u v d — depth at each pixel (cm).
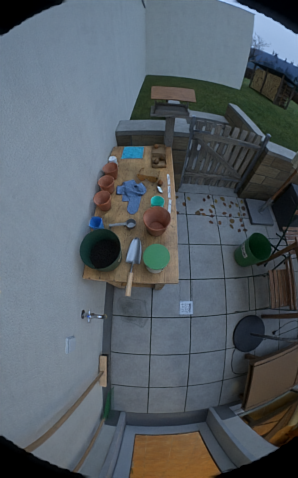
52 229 52.8
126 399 102.9
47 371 36.1
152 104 212.2
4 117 19.9
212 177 186.5
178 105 100.2
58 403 32.6
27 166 35.0
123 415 86.7
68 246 65.8
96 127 82.9
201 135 133.0
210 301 149.2
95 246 80.2
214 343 129.9
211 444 39.5
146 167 109.4
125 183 100.5
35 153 37.2
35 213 42.2
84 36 28.1
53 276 53.0
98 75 63.2
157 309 147.0
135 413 93.8
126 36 80.3
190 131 130.0
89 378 70.3
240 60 255.5
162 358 125.3
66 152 55.9
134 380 114.2
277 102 361.3
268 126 218.8
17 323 30.0
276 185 168.7
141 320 142.3
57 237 56.5
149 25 176.7
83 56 38.9
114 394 105.2
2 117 19.3
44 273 47.3
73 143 60.0
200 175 185.6
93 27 27.2
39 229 44.8
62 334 53.6
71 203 66.8
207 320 140.9
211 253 171.0
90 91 61.4
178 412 94.0
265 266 161.1
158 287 129.8
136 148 119.7
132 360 124.2
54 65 26.4
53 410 27.1
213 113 213.7
